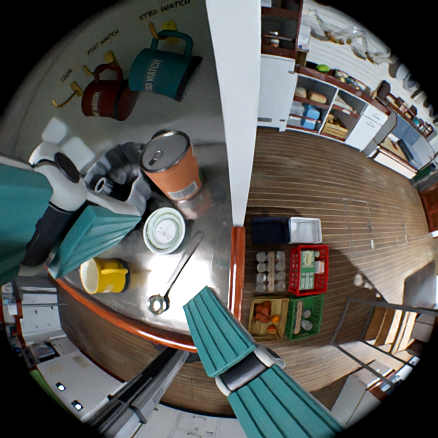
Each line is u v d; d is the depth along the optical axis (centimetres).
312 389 53.8
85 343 91.4
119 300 26.3
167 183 24.1
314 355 73.6
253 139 7.5
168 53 9.0
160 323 24.2
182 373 82.8
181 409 57.1
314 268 86.7
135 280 27.5
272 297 95.0
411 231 78.9
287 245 111.3
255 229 118.1
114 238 5.2
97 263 20.5
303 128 135.3
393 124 50.3
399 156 80.4
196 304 7.9
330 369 60.2
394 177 109.7
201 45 10.2
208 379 79.1
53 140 19.1
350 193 115.7
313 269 86.6
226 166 32.9
